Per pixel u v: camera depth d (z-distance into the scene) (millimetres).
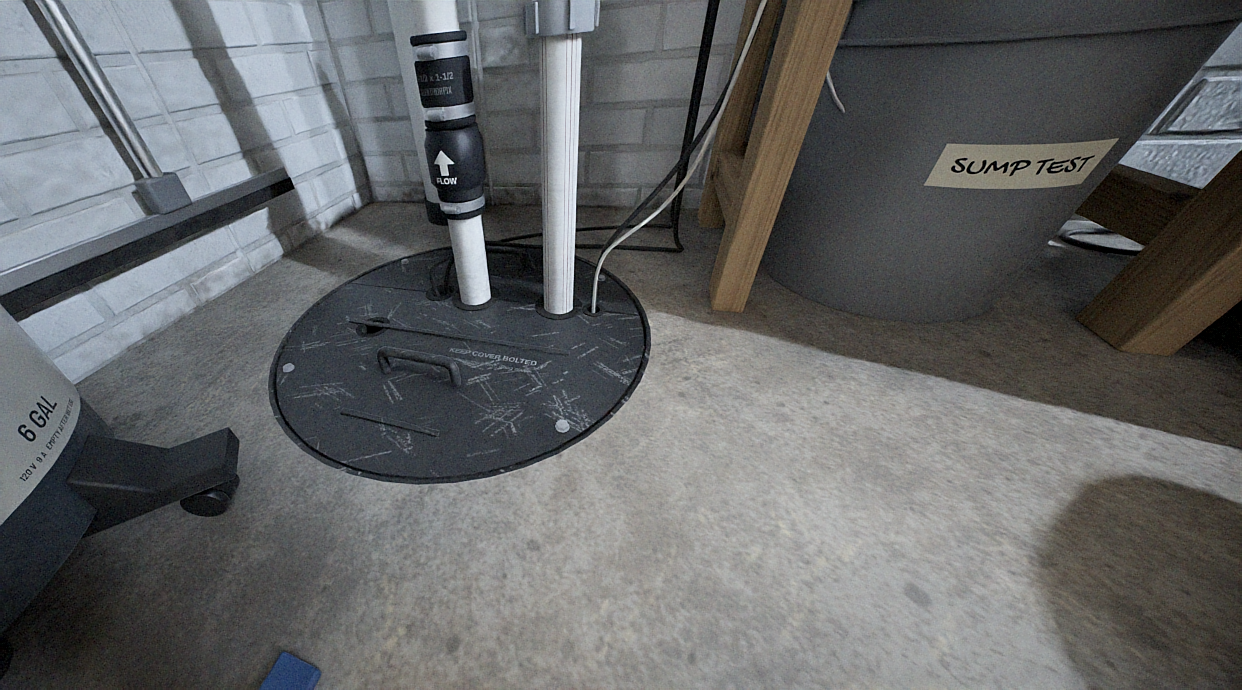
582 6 350
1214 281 354
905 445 347
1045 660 229
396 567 305
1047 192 368
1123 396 365
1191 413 345
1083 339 427
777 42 394
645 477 346
